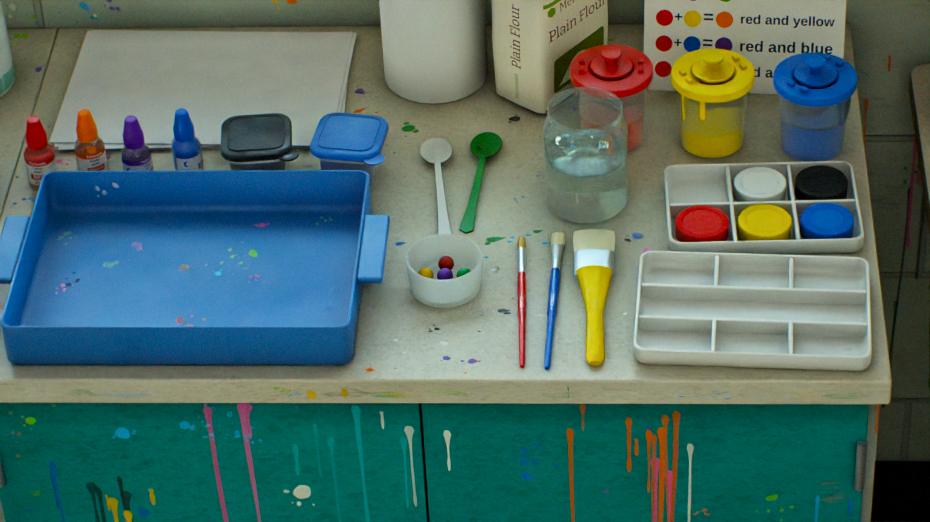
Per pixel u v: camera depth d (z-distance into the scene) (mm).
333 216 2635
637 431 2496
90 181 2638
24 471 2566
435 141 2722
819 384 2420
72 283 2567
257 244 2604
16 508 2598
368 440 2519
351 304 2452
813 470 2517
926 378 3201
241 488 2567
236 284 2556
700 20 2755
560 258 2563
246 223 2632
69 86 2826
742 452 2507
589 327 2476
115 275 2574
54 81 2847
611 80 2665
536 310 2513
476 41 2764
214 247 2603
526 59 2721
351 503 2573
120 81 2829
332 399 2459
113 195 2648
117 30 2908
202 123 2762
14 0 2913
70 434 2532
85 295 2552
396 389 2448
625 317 2500
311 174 2620
